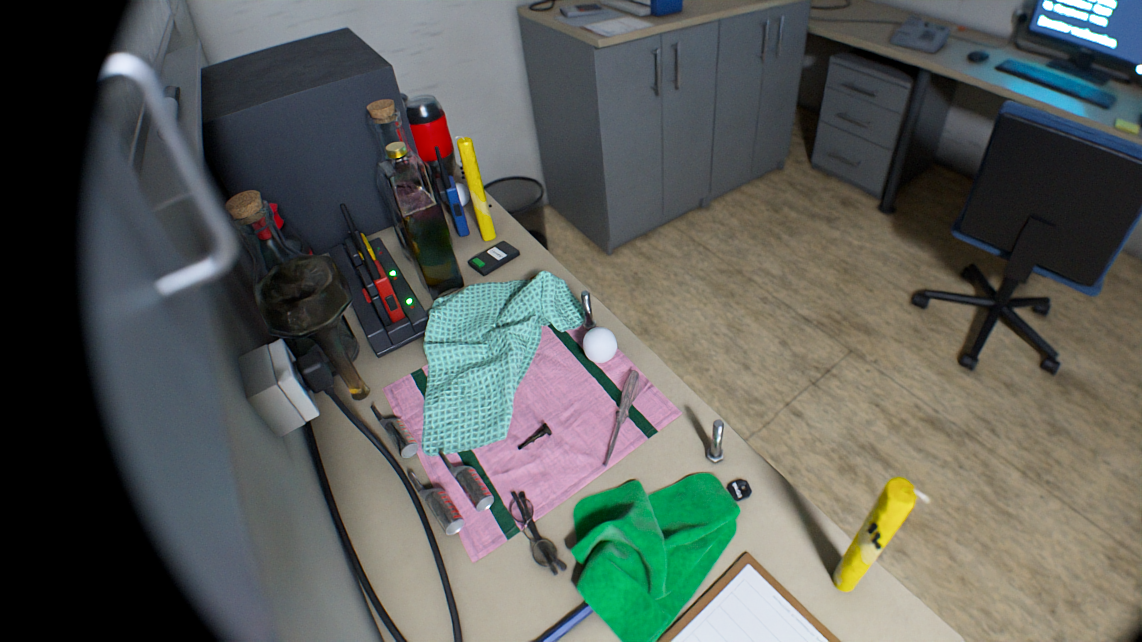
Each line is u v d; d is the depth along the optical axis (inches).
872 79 90.07
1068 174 48.87
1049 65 78.39
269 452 18.06
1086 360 68.86
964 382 66.54
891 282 81.82
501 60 78.84
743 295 79.31
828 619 19.35
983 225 58.35
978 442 59.57
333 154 34.05
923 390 65.69
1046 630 42.89
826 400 64.64
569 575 20.69
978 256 87.03
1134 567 46.24
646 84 73.21
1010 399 64.23
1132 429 59.70
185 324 6.77
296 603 12.85
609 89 69.45
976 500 53.95
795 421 62.31
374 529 21.76
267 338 27.44
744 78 86.28
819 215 96.09
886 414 62.97
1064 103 67.01
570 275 35.24
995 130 52.96
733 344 71.70
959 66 76.57
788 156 113.58
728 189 101.55
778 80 92.54
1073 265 53.13
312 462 23.72
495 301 32.93
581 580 19.79
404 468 24.17
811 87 129.44
